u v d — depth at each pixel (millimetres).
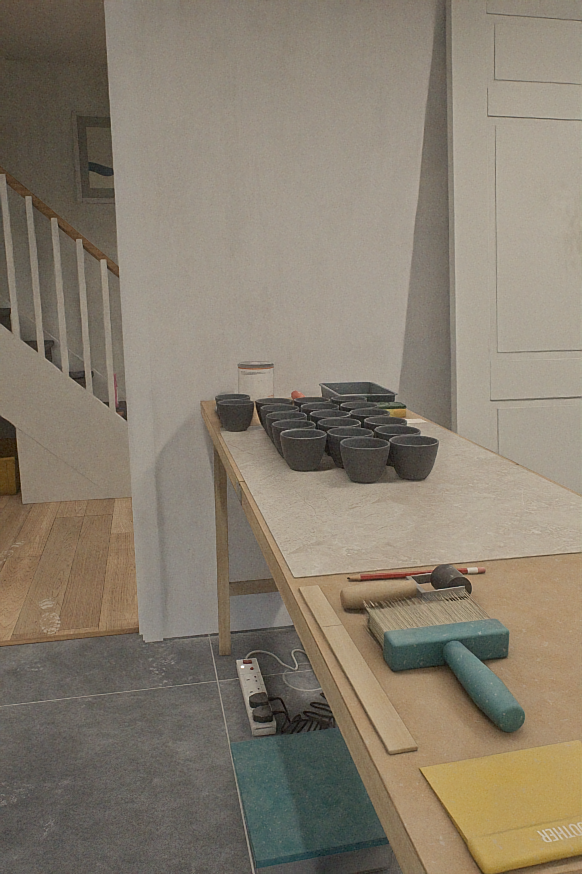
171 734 1813
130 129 1939
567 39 2080
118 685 2034
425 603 785
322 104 2040
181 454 2180
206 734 1812
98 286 4343
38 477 3687
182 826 1507
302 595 801
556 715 582
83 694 1990
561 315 2140
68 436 3670
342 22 2003
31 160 4117
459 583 776
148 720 1871
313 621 744
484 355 2098
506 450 2136
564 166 2107
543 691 616
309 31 1991
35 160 4122
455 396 2098
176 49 1932
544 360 2138
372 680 627
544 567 881
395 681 633
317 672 704
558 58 2079
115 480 3770
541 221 2105
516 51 2051
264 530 1016
